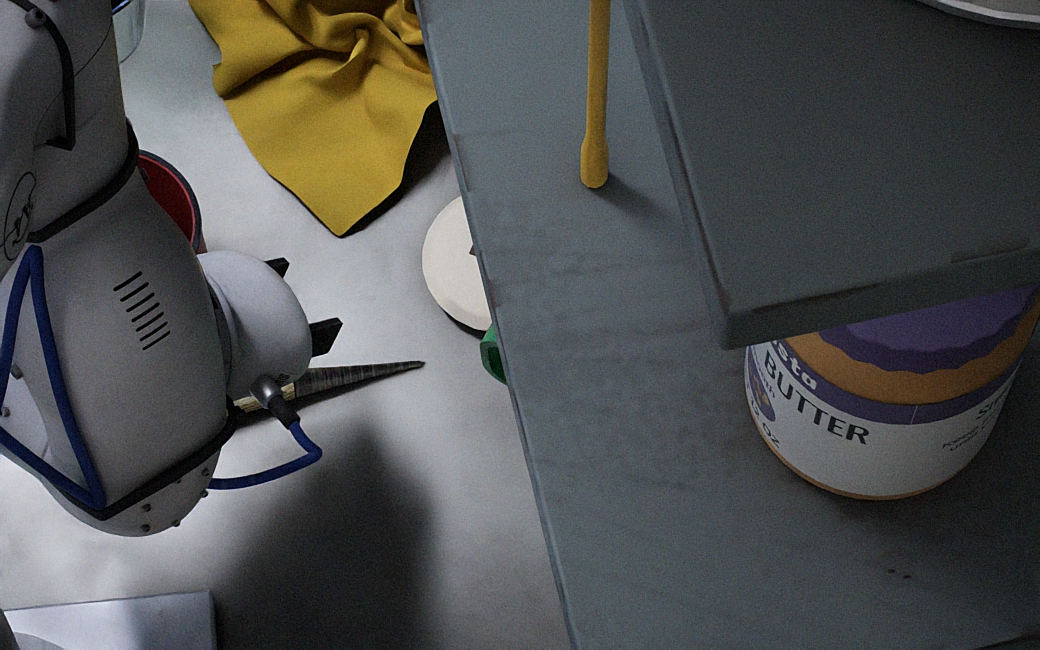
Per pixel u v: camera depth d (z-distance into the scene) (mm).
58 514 1279
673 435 825
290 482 1286
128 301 982
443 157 1356
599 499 816
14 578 1266
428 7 885
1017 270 527
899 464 781
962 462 804
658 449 823
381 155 1352
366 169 1347
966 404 748
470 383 1307
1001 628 800
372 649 1253
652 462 821
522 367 834
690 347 836
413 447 1293
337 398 1303
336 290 1327
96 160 968
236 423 1076
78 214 970
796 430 786
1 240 866
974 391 740
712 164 526
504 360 840
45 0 895
